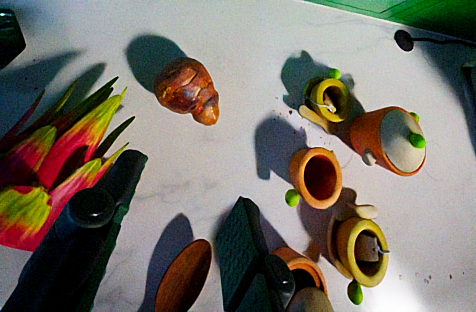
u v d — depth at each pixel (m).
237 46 0.338
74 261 0.070
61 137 0.191
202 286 0.221
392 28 0.456
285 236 0.269
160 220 0.239
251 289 0.097
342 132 0.340
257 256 0.106
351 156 0.331
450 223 0.340
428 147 0.378
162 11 0.323
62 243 0.076
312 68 0.364
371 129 0.294
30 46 0.260
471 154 0.400
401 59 0.432
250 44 0.346
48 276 0.066
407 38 0.453
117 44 0.289
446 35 0.496
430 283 0.300
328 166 0.285
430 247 0.317
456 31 0.478
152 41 0.303
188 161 0.266
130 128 0.261
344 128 0.343
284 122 0.318
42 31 0.269
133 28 0.302
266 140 0.302
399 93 0.401
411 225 0.321
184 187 0.256
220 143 0.284
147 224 0.235
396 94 0.398
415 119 0.308
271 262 0.106
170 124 0.274
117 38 0.291
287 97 0.333
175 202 0.249
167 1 0.330
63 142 0.189
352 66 0.390
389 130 0.281
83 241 0.076
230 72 0.321
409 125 0.284
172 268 0.222
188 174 0.262
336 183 0.271
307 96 0.324
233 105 0.305
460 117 0.424
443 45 0.485
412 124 0.288
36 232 0.156
